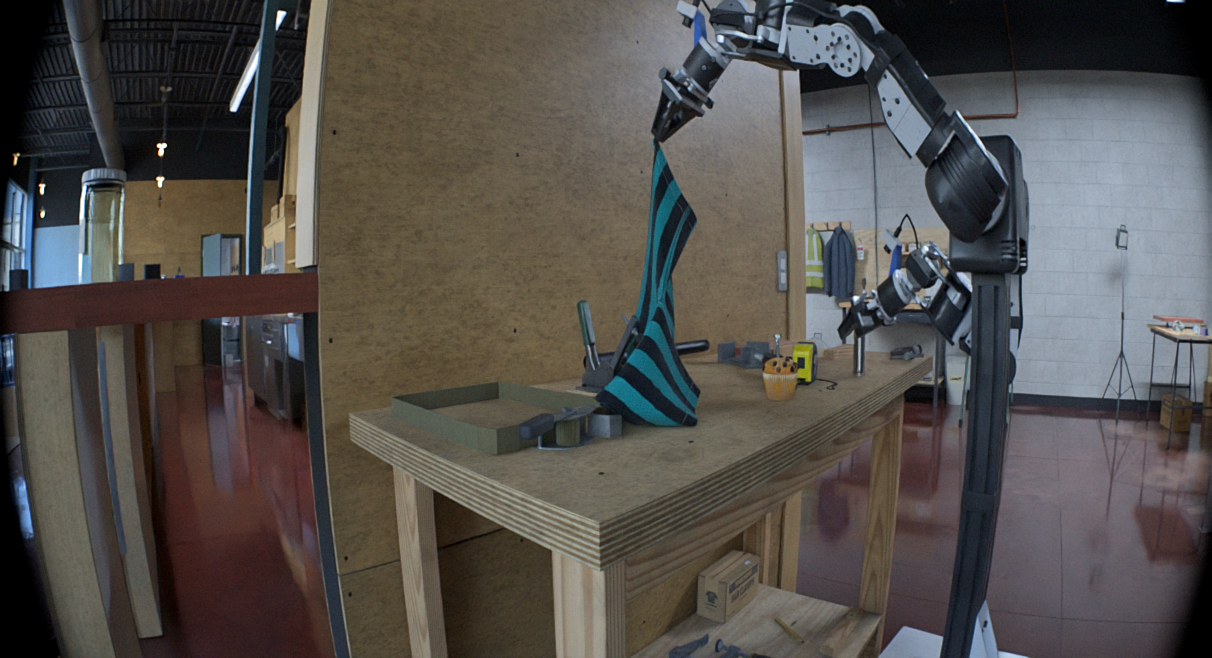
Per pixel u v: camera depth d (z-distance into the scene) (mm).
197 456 3920
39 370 473
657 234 902
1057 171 4986
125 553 1465
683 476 621
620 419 776
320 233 876
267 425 5247
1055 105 4914
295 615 2028
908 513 3068
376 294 961
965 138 619
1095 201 4639
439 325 1061
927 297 6100
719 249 1753
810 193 7386
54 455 490
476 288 1122
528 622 1227
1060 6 4663
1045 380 5222
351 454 926
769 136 1996
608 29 1377
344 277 914
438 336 1060
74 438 525
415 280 1021
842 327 1068
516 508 583
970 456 770
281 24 6854
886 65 645
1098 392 4693
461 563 1098
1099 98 4451
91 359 743
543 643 1260
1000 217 674
